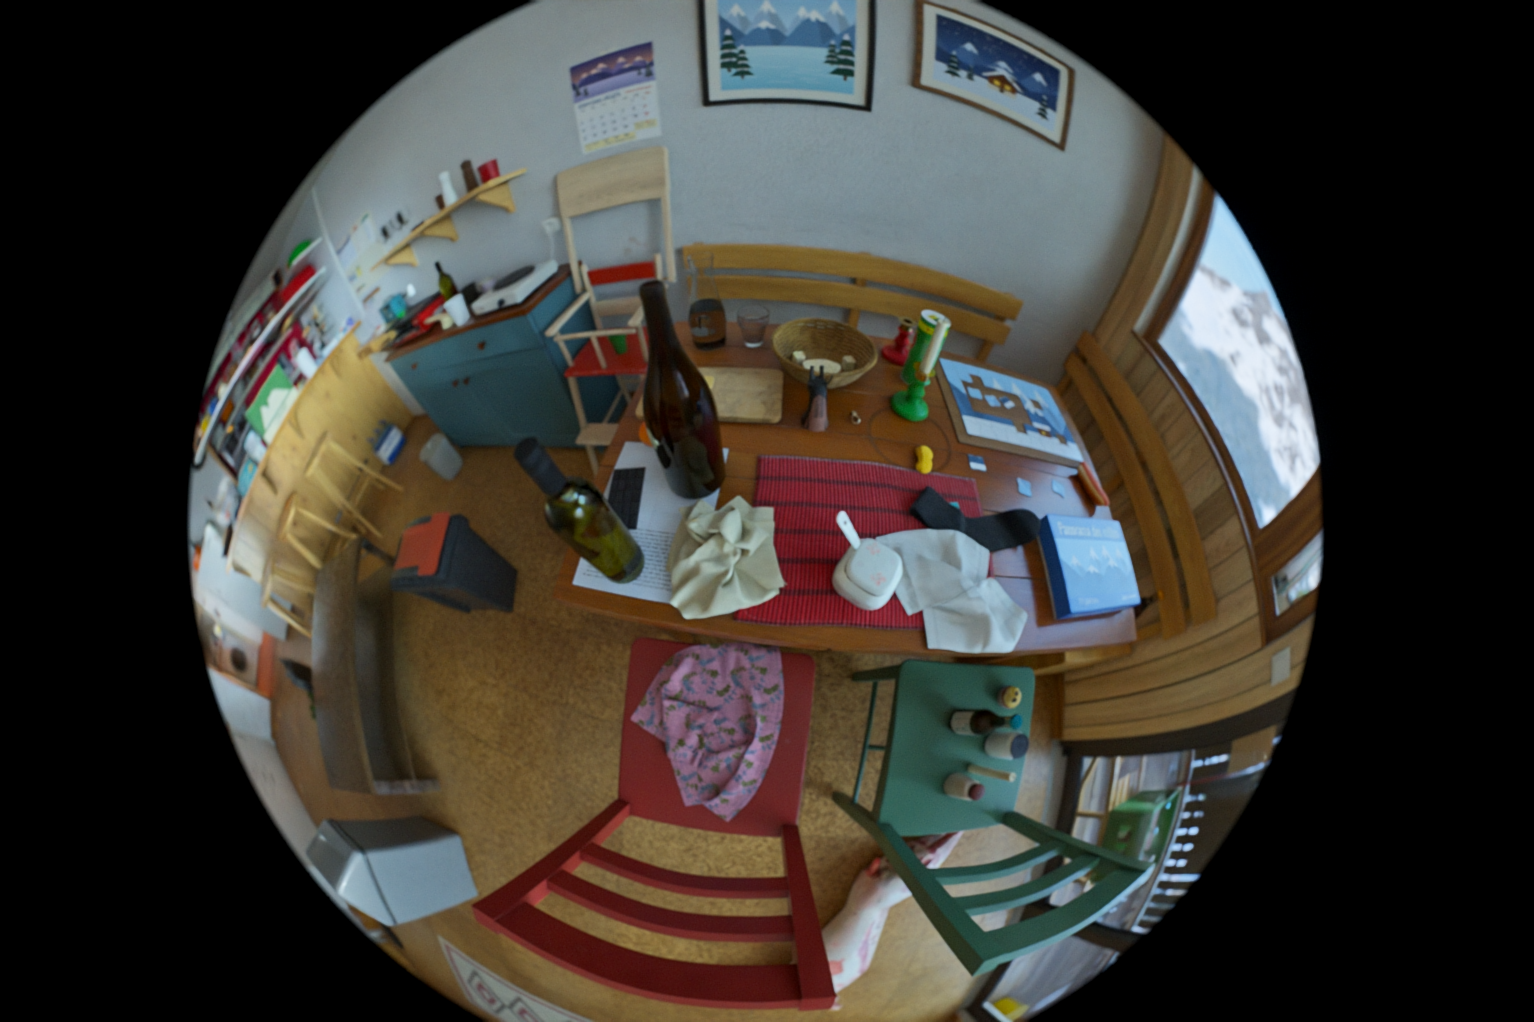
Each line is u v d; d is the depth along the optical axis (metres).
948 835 0.709
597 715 1.045
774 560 0.503
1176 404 0.474
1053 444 0.644
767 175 0.732
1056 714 0.930
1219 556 0.314
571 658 1.142
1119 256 0.495
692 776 0.605
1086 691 0.809
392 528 1.421
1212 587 0.320
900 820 0.535
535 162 0.589
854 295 1.063
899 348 0.744
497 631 1.174
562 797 0.877
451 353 0.983
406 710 0.933
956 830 0.499
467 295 0.897
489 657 1.118
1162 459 0.553
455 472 1.568
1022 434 0.654
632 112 0.490
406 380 1.092
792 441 0.638
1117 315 0.664
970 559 0.512
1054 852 0.262
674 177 0.745
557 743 0.980
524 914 0.146
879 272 0.958
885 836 0.473
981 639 0.433
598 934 0.553
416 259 0.790
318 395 0.879
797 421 0.663
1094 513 0.558
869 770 0.950
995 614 0.466
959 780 0.531
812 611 0.486
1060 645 0.433
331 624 0.682
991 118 0.324
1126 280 0.539
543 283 0.936
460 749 0.903
